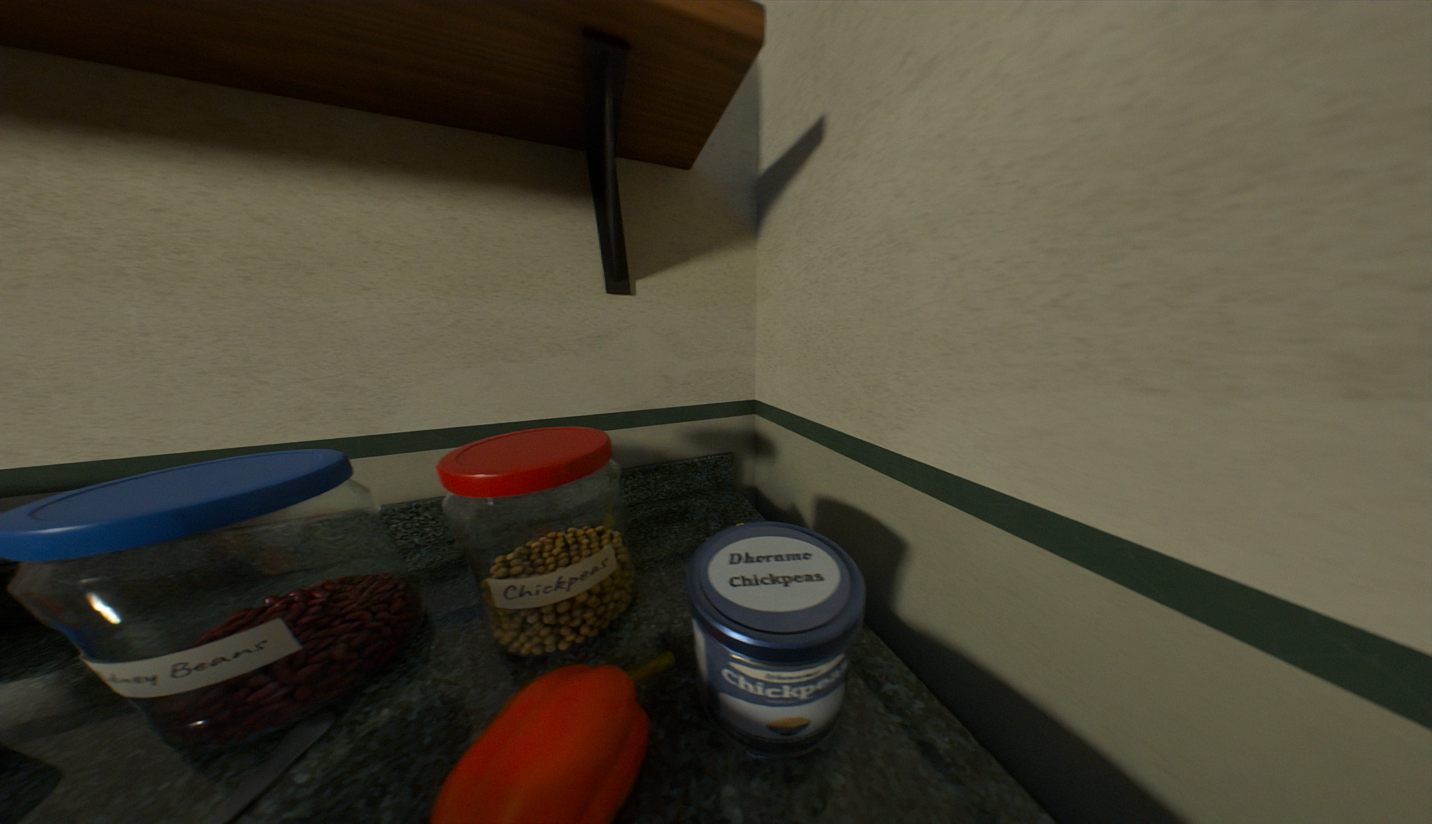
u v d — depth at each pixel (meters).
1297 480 0.106
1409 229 0.087
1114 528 0.147
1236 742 0.125
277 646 0.177
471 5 0.172
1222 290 0.113
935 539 0.232
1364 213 0.091
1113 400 0.141
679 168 0.344
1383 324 0.091
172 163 0.227
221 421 0.275
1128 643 0.148
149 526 0.144
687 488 0.455
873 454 0.274
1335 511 0.101
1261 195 0.104
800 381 0.357
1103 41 0.129
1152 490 0.135
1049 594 0.174
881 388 0.256
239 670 0.170
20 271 0.218
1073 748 0.174
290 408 0.288
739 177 0.369
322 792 0.161
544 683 0.163
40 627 0.257
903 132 0.209
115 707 0.200
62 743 0.182
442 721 0.191
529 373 0.350
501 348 0.334
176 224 0.236
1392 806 0.100
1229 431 0.116
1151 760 0.147
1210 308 0.116
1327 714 0.107
